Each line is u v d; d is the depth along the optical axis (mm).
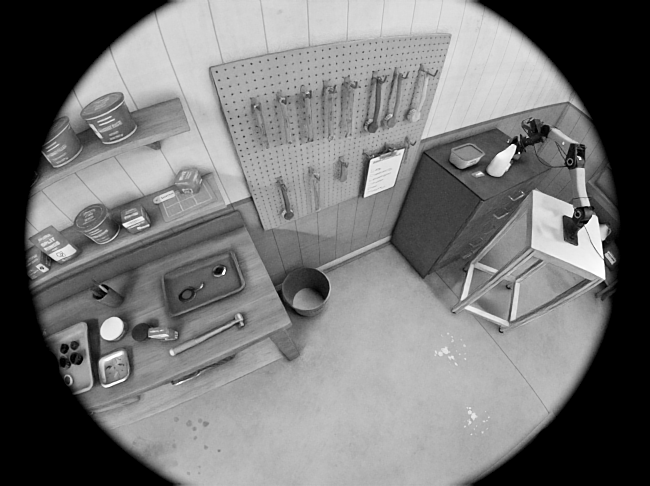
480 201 1232
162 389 1382
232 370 1458
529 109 1625
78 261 709
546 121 1902
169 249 1092
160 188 879
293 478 1274
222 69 665
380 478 1265
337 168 1203
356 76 872
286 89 800
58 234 637
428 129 1315
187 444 1363
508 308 1846
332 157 1133
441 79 1077
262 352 1520
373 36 795
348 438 1402
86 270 957
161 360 854
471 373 1592
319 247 1755
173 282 1032
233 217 1130
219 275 1041
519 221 2344
